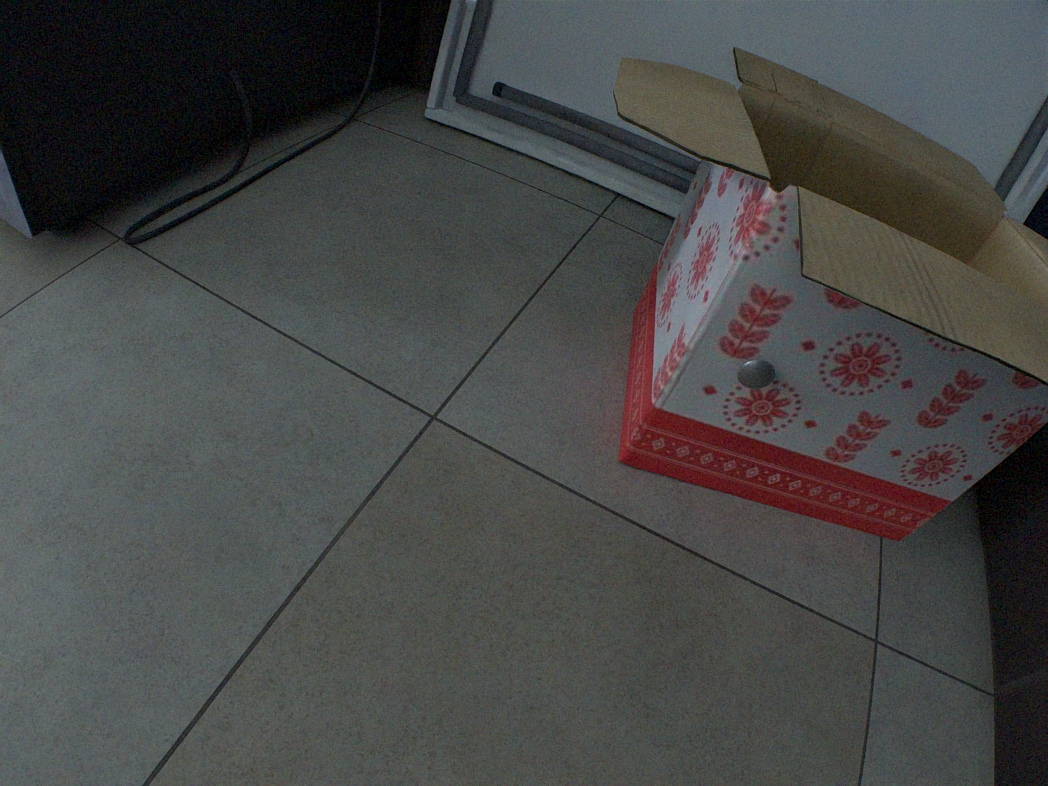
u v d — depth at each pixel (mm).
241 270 504
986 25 463
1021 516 419
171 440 371
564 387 486
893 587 409
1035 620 345
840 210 246
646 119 282
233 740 256
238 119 600
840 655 360
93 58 390
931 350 299
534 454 433
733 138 290
